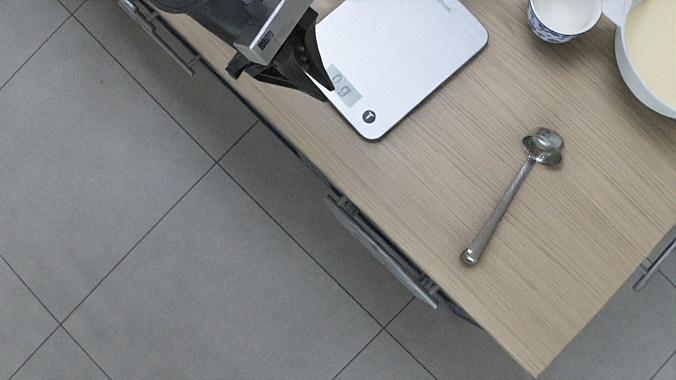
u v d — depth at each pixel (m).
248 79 0.973
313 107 0.965
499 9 0.972
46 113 1.918
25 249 1.879
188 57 1.920
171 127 1.901
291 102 0.967
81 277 1.865
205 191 1.879
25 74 1.933
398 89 0.946
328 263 1.848
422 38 0.953
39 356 1.846
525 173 0.942
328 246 1.853
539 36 0.932
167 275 1.859
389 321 1.827
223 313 1.843
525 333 0.924
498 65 0.964
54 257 1.874
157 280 1.858
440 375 1.808
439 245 0.940
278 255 1.855
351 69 0.951
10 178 1.902
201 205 1.876
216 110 1.902
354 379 1.814
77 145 1.905
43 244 1.878
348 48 0.954
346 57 0.953
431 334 1.820
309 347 1.827
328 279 1.844
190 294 1.851
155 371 1.832
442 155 0.953
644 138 0.946
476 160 0.951
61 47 1.937
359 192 0.951
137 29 1.935
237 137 1.892
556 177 0.945
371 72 0.950
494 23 0.970
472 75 0.963
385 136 0.958
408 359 1.815
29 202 1.892
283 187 1.873
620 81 0.956
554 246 0.935
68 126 1.912
